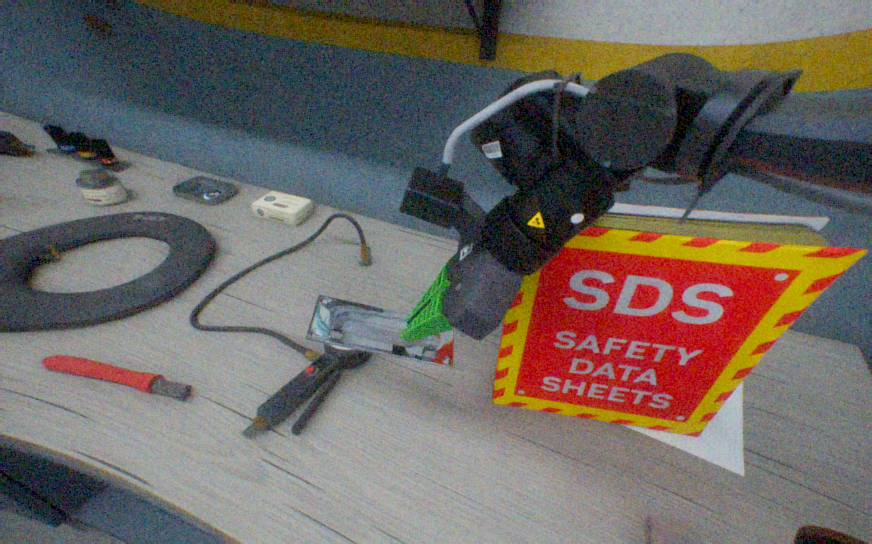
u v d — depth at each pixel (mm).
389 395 635
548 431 595
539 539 494
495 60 702
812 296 425
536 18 646
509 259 343
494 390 609
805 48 567
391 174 919
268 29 846
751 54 581
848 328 729
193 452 565
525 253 337
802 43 565
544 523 506
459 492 530
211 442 575
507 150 323
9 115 1361
